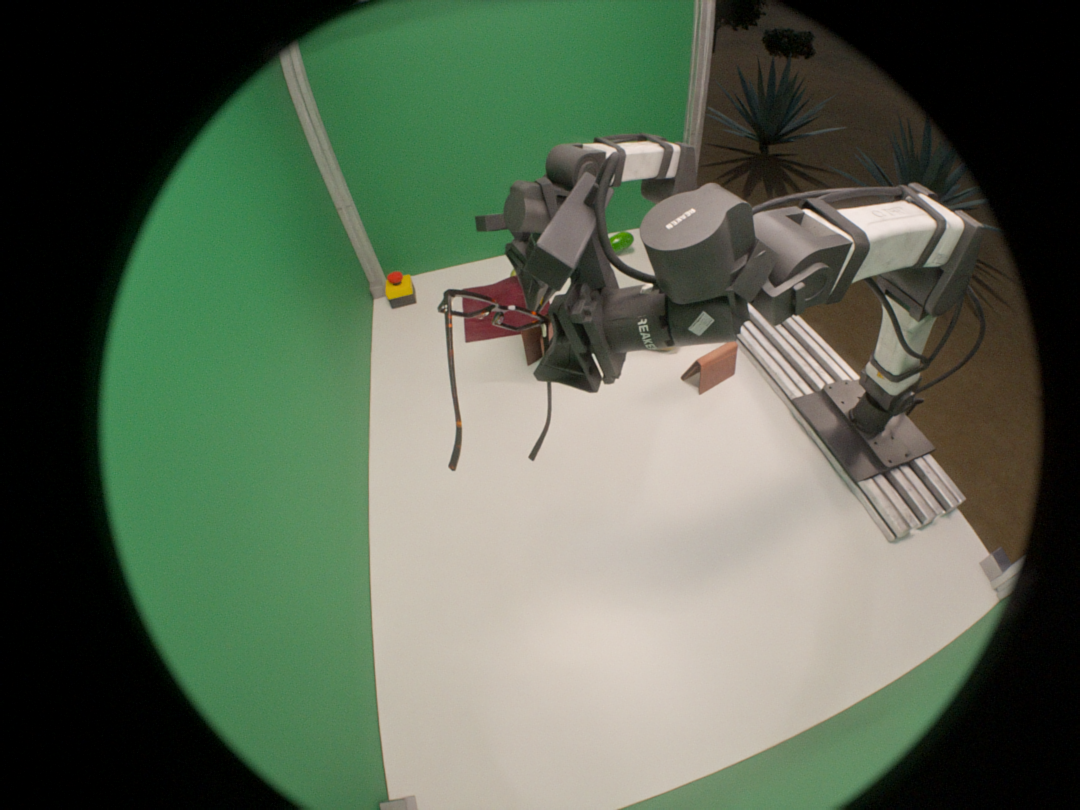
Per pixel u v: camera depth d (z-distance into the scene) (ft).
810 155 12.570
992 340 6.699
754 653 1.788
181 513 0.988
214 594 1.023
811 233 0.973
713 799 1.135
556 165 1.929
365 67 2.557
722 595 1.965
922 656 1.678
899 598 1.865
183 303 1.174
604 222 0.967
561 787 1.514
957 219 1.072
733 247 0.891
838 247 0.942
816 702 1.631
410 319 3.496
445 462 2.551
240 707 0.949
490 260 4.018
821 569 2.000
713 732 1.605
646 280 1.059
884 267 1.128
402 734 1.654
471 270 3.924
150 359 0.984
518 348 3.175
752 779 1.187
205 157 1.350
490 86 2.918
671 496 2.317
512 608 1.989
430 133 3.053
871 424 2.229
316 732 1.241
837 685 1.663
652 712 1.674
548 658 1.839
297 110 2.522
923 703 1.025
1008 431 5.421
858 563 1.999
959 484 4.977
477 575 2.100
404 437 2.693
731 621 1.886
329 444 2.086
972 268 1.207
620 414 2.708
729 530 2.170
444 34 2.551
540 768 1.563
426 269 3.933
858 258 0.993
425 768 1.568
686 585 2.008
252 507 1.323
